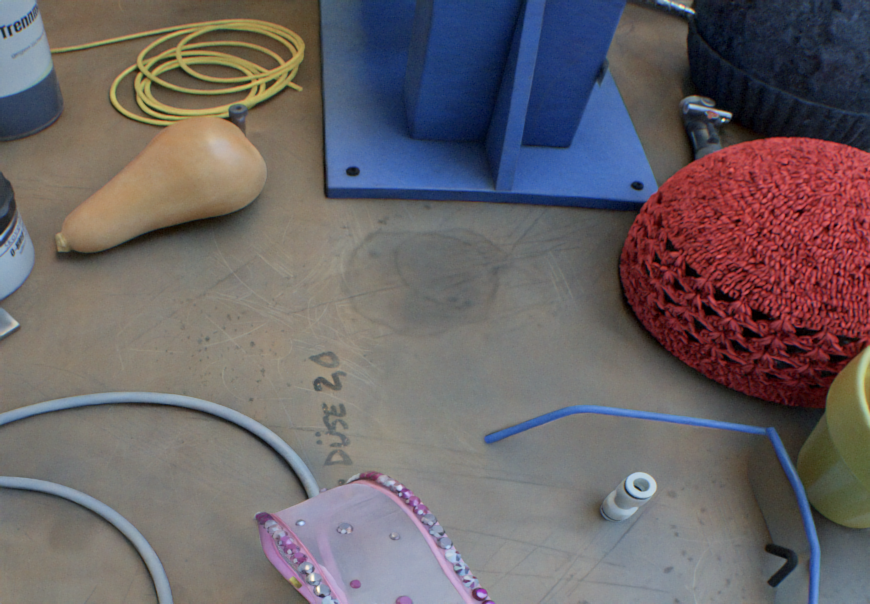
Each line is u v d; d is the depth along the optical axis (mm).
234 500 424
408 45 542
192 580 409
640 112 546
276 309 464
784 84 480
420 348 460
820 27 427
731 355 429
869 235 357
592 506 434
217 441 435
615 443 447
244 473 430
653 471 442
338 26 547
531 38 396
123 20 560
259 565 414
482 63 432
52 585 405
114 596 405
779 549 413
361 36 543
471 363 459
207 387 445
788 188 366
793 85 476
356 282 474
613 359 465
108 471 426
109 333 454
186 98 525
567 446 445
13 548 410
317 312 465
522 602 414
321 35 543
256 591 409
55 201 487
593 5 382
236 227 484
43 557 409
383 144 500
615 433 449
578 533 428
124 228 452
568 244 493
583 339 469
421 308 470
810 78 462
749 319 404
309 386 449
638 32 588
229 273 472
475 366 458
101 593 405
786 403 453
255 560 415
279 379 449
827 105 485
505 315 471
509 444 443
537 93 457
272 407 443
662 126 542
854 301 375
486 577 418
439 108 472
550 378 458
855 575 429
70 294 463
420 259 482
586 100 462
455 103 468
